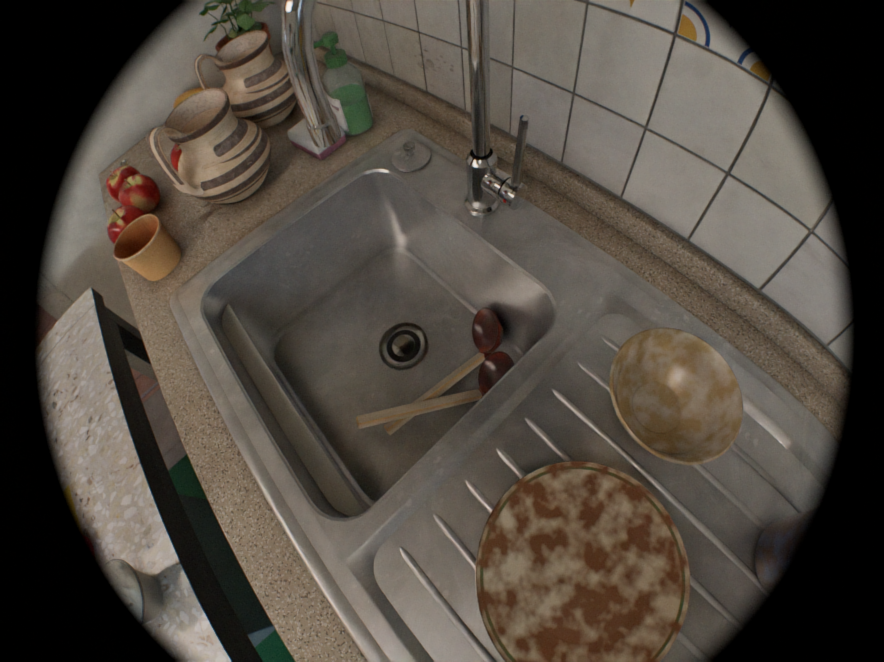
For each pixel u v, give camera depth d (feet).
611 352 1.338
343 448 1.825
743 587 0.926
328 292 2.269
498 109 1.713
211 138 1.606
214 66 2.638
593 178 1.548
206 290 1.675
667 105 1.098
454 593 1.037
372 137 2.098
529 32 1.304
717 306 1.365
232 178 1.714
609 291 1.435
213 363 1.474
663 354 1.212
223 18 2.433
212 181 1.686
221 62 1.867
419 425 1.840
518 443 1.223
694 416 1.141
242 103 2.018
